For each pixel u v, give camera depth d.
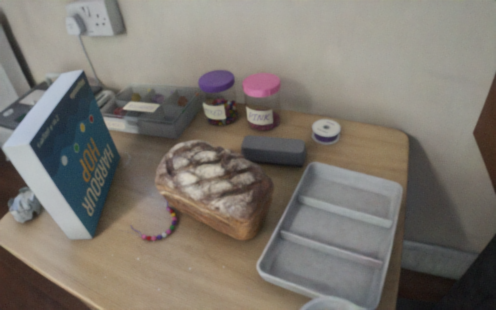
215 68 0.693
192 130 0.635
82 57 0.836
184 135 0.625
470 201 0.648
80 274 0.405
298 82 0.638
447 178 0.637
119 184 0.536
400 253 0.390
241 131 0.617
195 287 0.384
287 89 0.659
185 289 0.383
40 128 0.348
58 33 0.807
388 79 0.555
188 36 0.662
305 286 0.369
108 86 0.875
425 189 0.681
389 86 0.563
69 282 0.395
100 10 0.648
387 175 0.496
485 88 0.483
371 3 0.479
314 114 0.641
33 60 0.940
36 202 0.489
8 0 0.793
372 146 0.552
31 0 0.759
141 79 0.804
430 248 0.782
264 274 0.363
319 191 0.481
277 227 0.412
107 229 0.463
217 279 0.390
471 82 0.488
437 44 0.475
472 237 0.713
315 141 0.576
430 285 0.821
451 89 0.513
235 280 0.388
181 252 0.425
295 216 0.450
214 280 0.390
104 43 0.768
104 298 0.376
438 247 0.774
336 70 0.587
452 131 0.564
